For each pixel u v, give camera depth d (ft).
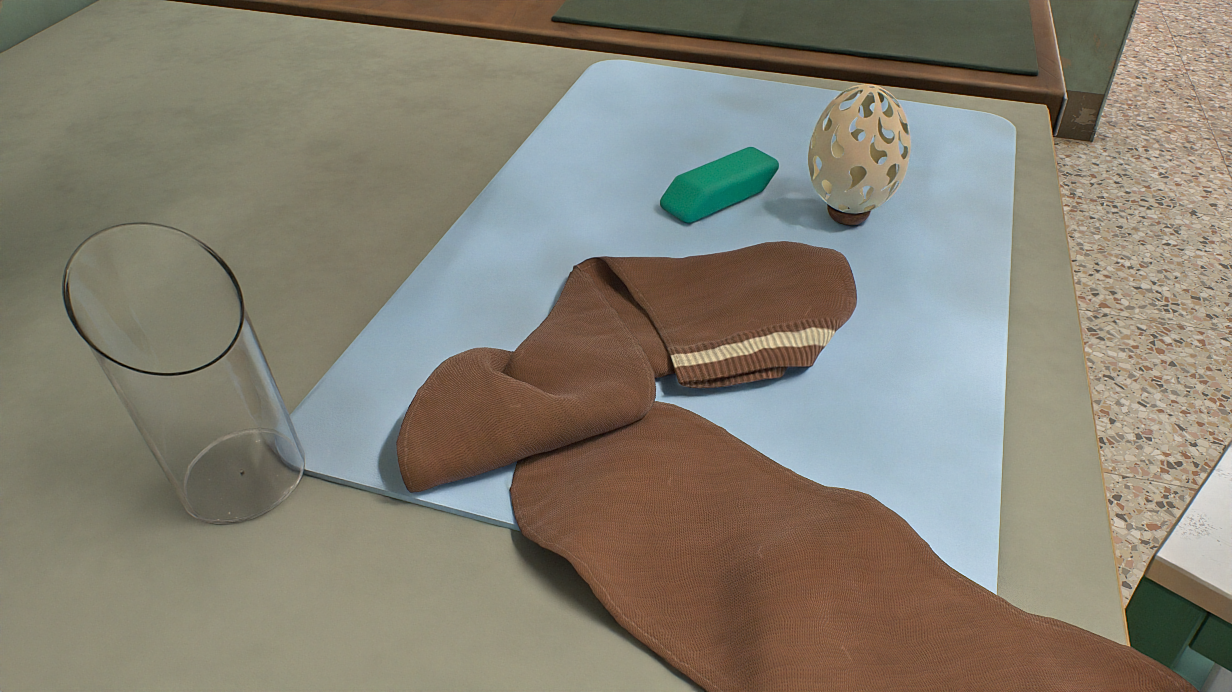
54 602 0.985
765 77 1.958
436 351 1.279
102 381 1.239
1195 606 1.570
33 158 1.670
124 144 1.712
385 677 0.926
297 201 1.575
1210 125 7.546
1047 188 1.639
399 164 1.671
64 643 0.949
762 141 1.732
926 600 0.977
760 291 1.302
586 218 1.531
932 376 1.254
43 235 1.491
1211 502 1.665
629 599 0.980
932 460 1.140
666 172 1.644
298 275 1.420
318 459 1.128
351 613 0.980
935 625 0.955
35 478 1.112
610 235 1.495
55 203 1.561
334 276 1.419
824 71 2.019
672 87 1.896
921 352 1.291
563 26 2.145
